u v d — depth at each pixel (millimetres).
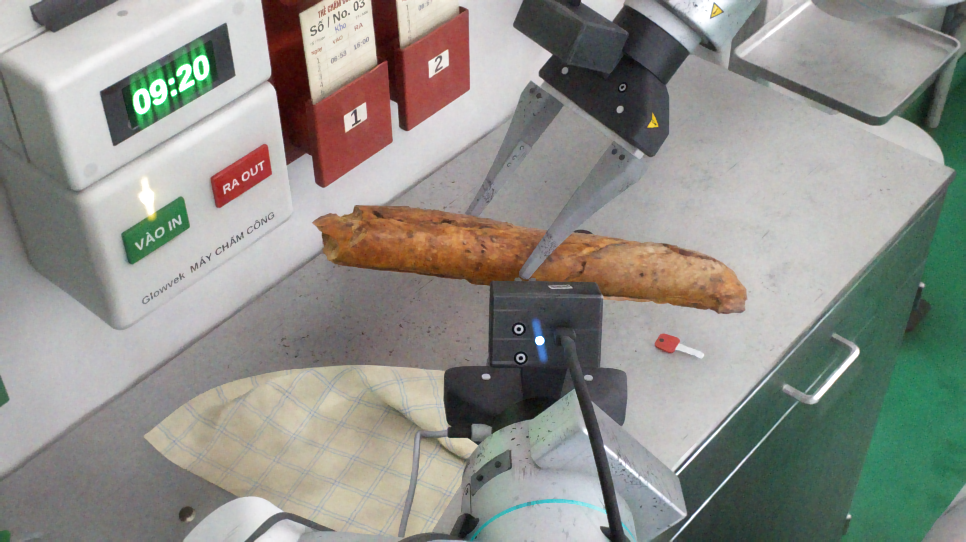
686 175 1530
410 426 1254
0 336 1141
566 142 1577
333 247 963
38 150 964
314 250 1440
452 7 1321
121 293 1041
